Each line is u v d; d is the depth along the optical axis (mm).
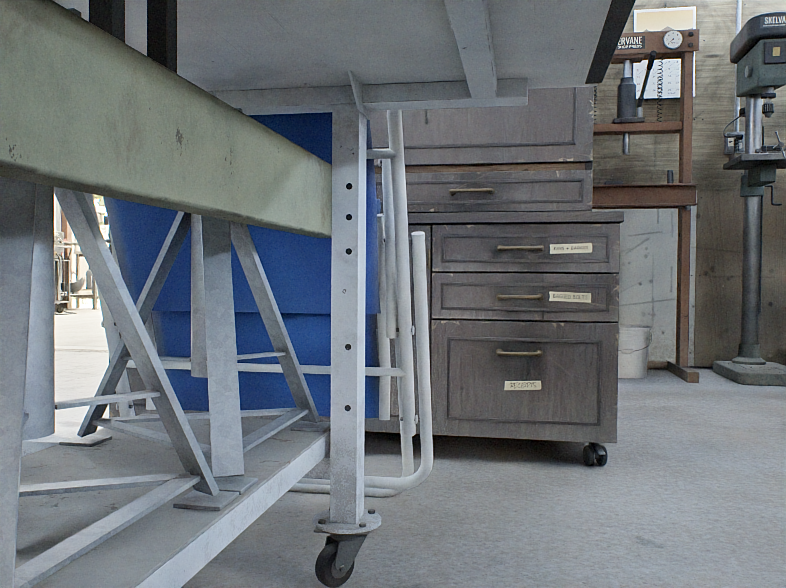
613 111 3802
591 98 1739
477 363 1800
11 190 555
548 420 1770
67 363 3775
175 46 596
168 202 584
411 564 1170
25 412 584
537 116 1764
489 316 1792
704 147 3722
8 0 395
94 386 3006
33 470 864
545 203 1765
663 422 2341
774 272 3675
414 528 1338
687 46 3368
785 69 3217
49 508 724
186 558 636
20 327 514
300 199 917
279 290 1281
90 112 471
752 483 1649
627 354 3367
